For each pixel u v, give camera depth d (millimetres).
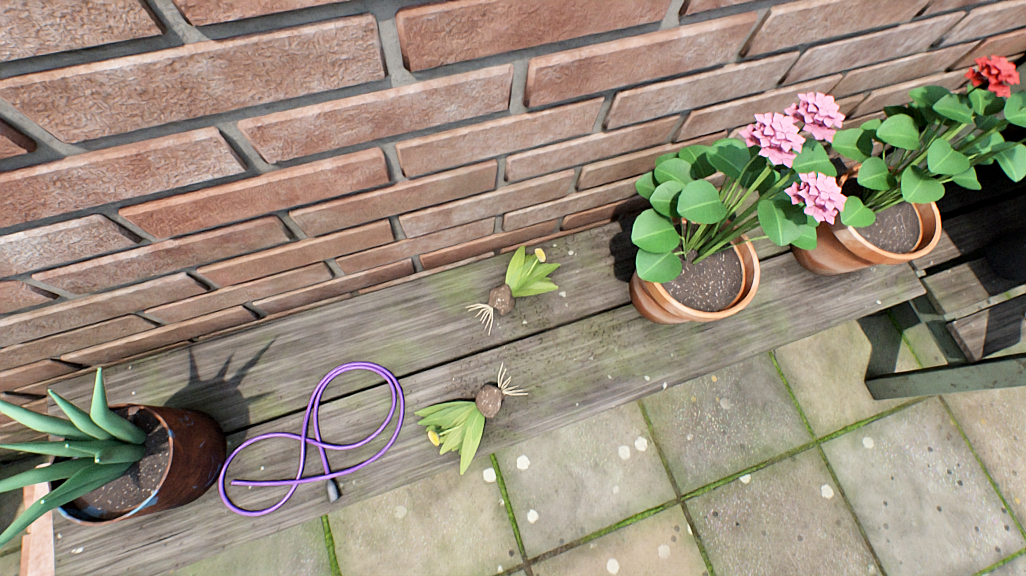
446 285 749
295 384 680
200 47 296
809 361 1243
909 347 1282
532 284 730
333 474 629
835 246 720
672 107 549
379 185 509
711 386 1199
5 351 564
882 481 1154
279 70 328
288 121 375
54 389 652
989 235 1061
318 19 307
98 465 486
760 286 794
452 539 1037
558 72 423
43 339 570
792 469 1146
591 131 552
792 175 489
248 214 466
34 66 275
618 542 1062
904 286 816
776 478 1136
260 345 694
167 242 472
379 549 1019
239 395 669
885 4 497
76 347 616
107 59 285
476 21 345
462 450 648
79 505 521
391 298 734
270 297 680
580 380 716
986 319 989
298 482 627
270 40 305
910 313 1315
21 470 1013
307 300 725
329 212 512
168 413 560
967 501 1155
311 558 1003
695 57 472
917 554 1104
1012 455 1203
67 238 413
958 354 1001
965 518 1141
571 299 758
